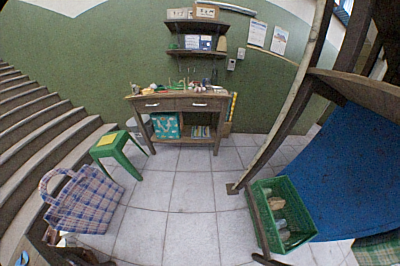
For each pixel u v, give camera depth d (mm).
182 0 420
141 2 367
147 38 617
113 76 795
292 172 585
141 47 665
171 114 825
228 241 455
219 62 850
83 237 263
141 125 758
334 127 299
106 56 626
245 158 1099
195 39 592
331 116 310
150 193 690
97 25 378
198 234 491
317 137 403
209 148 1209
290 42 630
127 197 618
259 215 447
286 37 598
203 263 344
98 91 862
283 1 348
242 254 381
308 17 382
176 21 461
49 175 183
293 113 272
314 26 92
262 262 267
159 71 865
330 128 322
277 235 307
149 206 603
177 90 710
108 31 462
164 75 901
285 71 869
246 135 1510
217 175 900
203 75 940
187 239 459
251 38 662
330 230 204
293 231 406
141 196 653
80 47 446
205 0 432
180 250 397
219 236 484
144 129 810
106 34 475
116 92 932
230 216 597
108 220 418
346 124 234
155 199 657
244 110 1260
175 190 745
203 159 1057
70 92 734
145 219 519
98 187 412
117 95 961
